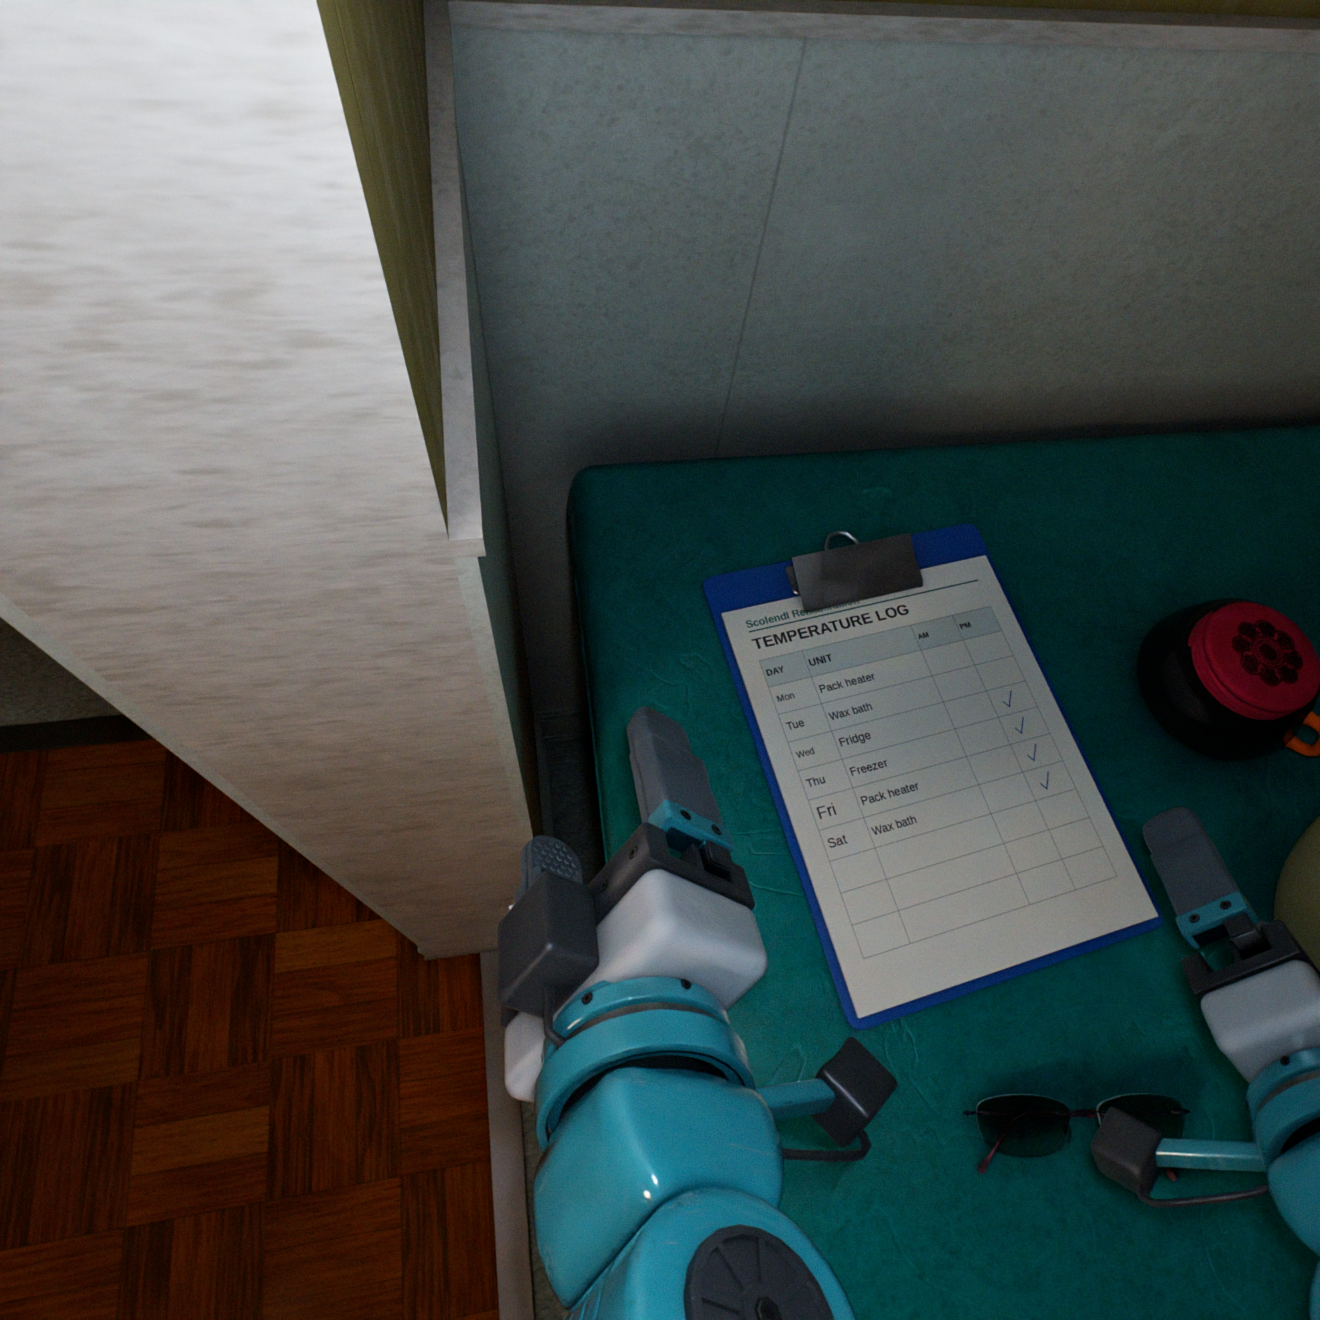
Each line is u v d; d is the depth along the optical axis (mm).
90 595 297
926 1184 516
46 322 198
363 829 594
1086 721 654
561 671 1140
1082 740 647
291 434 243
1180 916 432
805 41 465
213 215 181
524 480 767
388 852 657
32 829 1206
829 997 553
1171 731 643
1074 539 722
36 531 263
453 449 316
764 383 702
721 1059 277
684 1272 212
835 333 664
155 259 188
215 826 1236
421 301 281
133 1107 1089
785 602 660
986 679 653
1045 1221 515
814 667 640
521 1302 1053
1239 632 599
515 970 300
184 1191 1061
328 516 278
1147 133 549
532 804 753
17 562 275
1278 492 770
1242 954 418
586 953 299
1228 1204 531
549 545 866
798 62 475
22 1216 1032
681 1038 271
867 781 609
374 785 516
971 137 532
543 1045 296
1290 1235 528
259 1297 1028
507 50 446
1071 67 502
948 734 631
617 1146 241
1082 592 701
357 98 186
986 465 745
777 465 720
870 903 575
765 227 568
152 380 218
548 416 698
